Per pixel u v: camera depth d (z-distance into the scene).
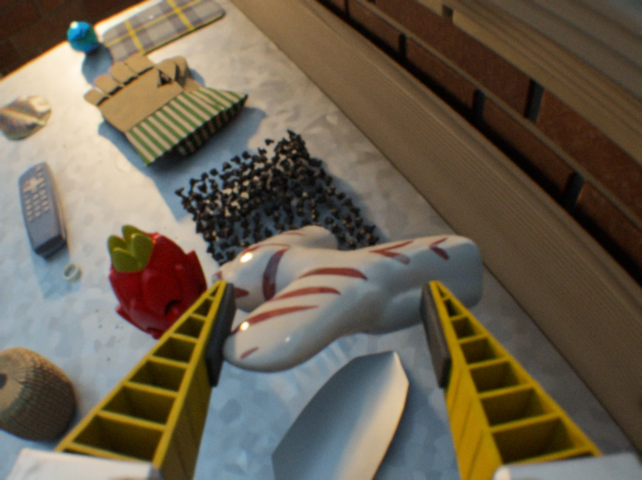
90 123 0.655
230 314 0.135
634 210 0.302
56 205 0.546
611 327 0.298
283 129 0.573
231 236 0.496
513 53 0.312
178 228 0.514
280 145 0.520
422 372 0.387
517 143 0.393
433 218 0.469
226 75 0.657
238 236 0.495
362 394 0.382
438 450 0.351
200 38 0.729
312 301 0.129
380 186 0.501
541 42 0.246
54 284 0.501
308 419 0.369
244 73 0.652
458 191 0.415
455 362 0.108
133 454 0.095
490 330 0.397
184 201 0.501
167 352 0.115
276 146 0.537
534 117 0.363
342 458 0.355
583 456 0.080
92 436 0.090
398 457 0.353
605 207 0.328
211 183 0.530
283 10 0.582
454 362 0.109
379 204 0.489
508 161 0.353
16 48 1.231
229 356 0.118
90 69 0.744
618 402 0.324
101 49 0.776
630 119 0.215
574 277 0.315
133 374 0.102
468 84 0.418
